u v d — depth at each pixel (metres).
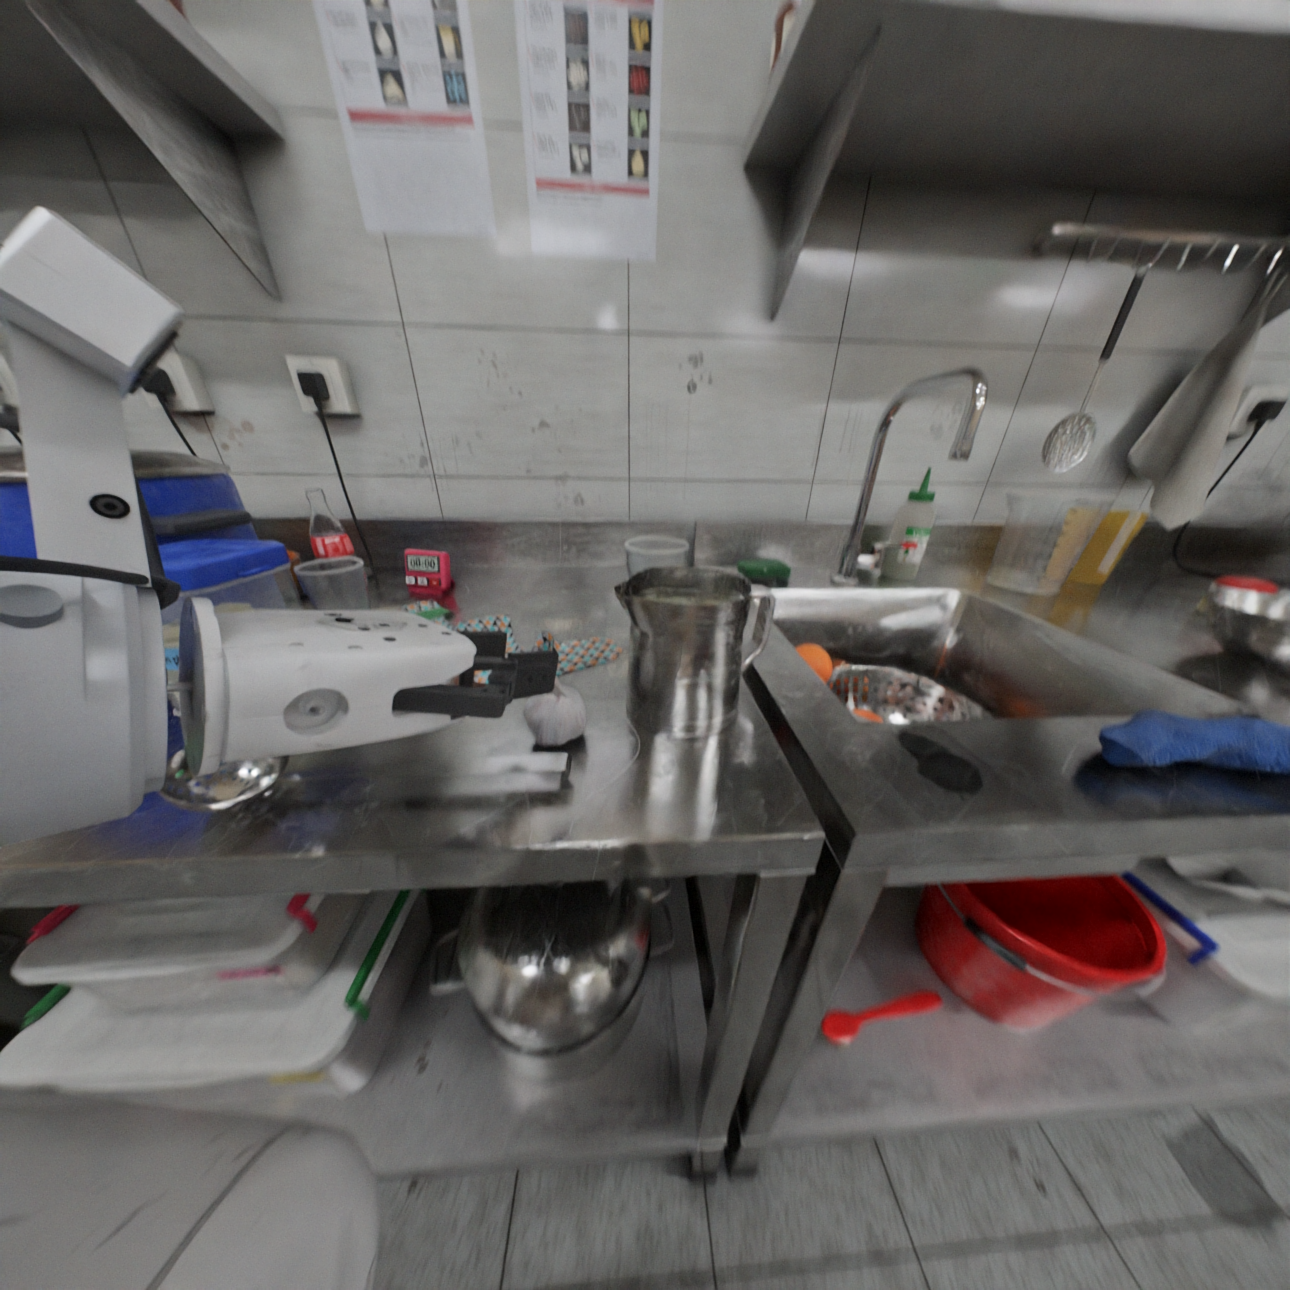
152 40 0.446
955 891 0.656
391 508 0.823
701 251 0.672
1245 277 0.734
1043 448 0.781
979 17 0.407
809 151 0.567
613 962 0.551
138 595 0.142
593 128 0.601
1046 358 0.773
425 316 0.689
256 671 0.147
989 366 0.773
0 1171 0.061
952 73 0.467
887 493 0.869
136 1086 0.470
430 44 0.557
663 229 0.657
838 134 0.492
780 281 0.674
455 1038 0.647
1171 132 0.546
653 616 0.316
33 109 0.543
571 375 0.739
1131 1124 0.686
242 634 0.160
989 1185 0.626
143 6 0.413
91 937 0.477
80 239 0.099
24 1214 0.060
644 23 0.560
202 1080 0.475
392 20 0.545
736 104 0.600
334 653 0.165
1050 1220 0.599
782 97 0.503
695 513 0.863
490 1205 0.602
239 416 0.737
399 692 0.189
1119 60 0.449
